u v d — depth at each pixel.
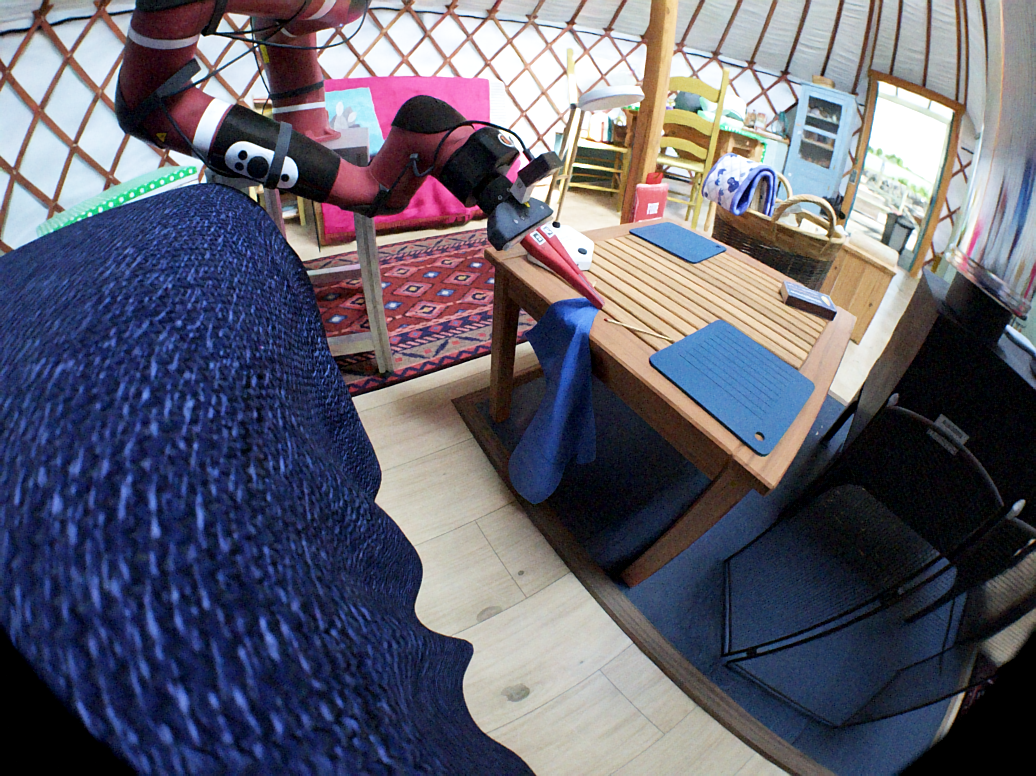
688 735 0.191
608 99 0.420
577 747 0.207
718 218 1.083
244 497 0.111
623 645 0.377
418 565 0.357
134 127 0.233
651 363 0.384
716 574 0.471
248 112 0.344
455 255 1.608
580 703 0.284
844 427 0.760
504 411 0.806
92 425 0.064
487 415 0.836
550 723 0.252
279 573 0.095
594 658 0.360
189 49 0.233
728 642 0.330
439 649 0.173
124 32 0.771
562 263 0.440
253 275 0.275
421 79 2.020
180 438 0.101
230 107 0.326
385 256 1.551
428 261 1.538
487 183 0.436
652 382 0.361
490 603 0.453
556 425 0.485
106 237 0.180
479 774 0.064
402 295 1.284
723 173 0.950
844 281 1.196
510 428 0.807
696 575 0.477
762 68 2.867
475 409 0.847
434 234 1.820
